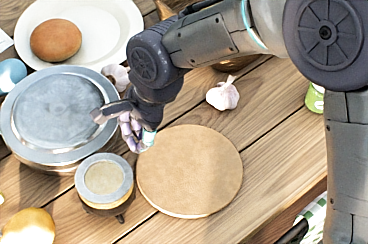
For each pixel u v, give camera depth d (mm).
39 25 982
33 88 858
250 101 955
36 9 1048
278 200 845
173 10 1072
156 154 875
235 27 409
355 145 350
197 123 925
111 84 874
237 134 914
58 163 787
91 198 728
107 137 815
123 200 745
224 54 438
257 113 940
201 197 833
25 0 1090
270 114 940
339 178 367
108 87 870
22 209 822
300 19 337
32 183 848
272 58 1015
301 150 899
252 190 854
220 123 926
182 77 553
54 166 791
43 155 794
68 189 848
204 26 435
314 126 928
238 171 862
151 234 806
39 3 1057
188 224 817
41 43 953
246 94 964
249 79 984
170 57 485
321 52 332
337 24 316
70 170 819
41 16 1046
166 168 861
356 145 349
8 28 1043
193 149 883
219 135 900
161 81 499
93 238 799
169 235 806
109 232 805
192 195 835
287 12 345
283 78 988
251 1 380
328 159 375
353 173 357
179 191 838
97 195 731
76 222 813
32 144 797
